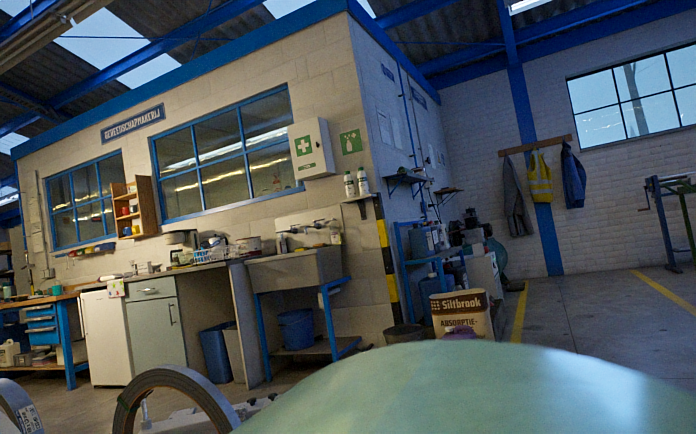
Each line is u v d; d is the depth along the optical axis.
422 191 4.044
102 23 4.831
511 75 5.324
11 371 4.448
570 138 5.026
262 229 3.352
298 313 3.095
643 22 4.633
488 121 5.467
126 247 4.121
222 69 3.508
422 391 0.232
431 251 2.979
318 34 3.079
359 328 2.978
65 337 3.566
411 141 3.816
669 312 2.871
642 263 4.742
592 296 3.729
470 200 5.596
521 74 5.271
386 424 0.198
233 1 4.395
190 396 1.002
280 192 3.305
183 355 2.963
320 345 2.888
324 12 3.008
